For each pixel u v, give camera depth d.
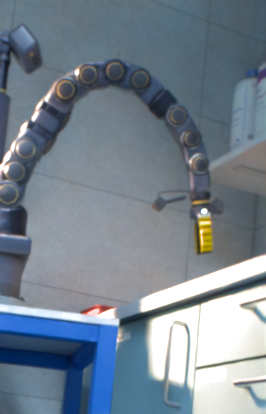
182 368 1.550
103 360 1.533
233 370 1.399
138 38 2.313
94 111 2.239
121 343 1.797
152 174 2.298
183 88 2.361
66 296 2.164
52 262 2.155
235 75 2.438
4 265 1.687
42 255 2.145
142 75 1.702
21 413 2.089
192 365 1.520
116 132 2.262
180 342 1.570
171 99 1.715
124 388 1.754
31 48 1.841
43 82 2.185
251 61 2.465
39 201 2.154
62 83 1.724
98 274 2.206
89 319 1.539
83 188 2.208
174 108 1.715
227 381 1.410
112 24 2.283
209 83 2.398
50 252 2.155
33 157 1.734
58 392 2.134
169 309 1.644
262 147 2.003
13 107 2.145
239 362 1.387
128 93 2.288
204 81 2.392
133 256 2.254
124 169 2.263
